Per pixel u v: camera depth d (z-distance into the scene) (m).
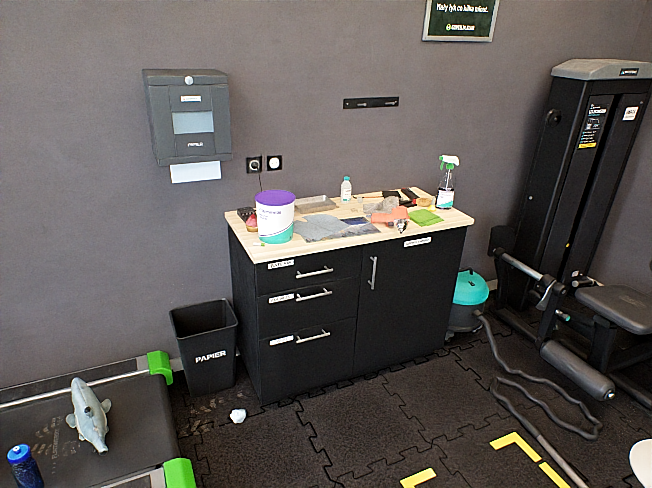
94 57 1.677
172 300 2.258
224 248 2.251
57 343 2.105
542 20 2.450
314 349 2.149
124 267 2.079
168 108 1.651
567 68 2.424
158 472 1.669
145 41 1.723
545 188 2.670
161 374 2.152
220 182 2.093
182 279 2.230
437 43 2.245
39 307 1.997
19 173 1.740
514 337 2.812
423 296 2.308
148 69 1.757
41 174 1.773
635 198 2.955
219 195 2.118
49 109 1.690
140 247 2.069
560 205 2.686
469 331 2.674
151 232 2.060
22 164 1.732
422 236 2.119
